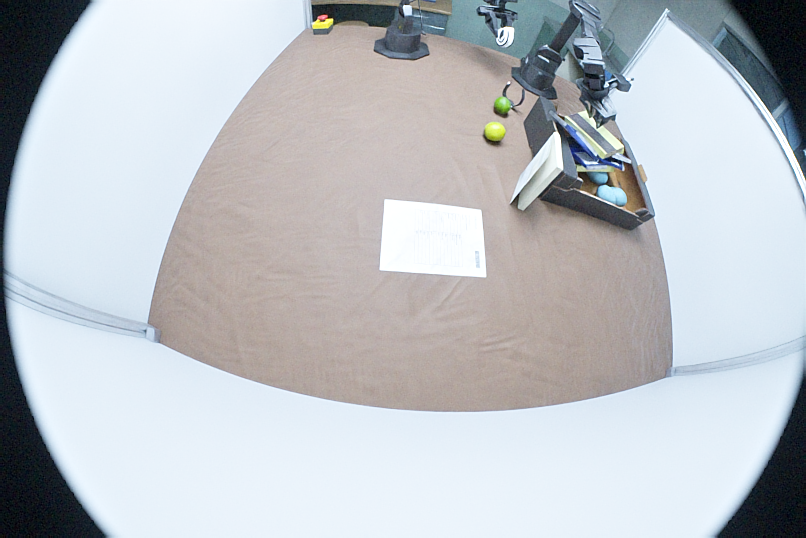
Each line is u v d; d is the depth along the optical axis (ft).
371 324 1.443
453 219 1.730
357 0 4.104
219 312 1.313
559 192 1.764
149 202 1.111
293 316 1.390
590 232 1.907
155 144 1.025
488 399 1.381
